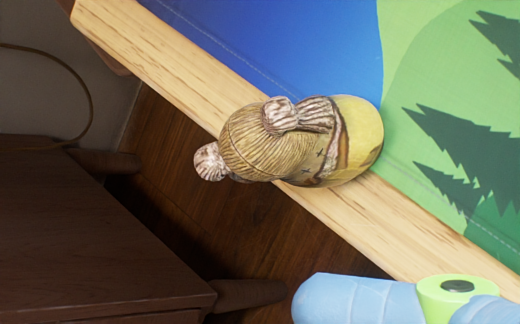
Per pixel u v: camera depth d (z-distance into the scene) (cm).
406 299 19.4
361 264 133.2
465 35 39.5
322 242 137.5
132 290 121.4
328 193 44.0
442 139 40.0
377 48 42.2
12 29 142.1
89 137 160.6
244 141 37.5
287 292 141.3
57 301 113.1
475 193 39.0
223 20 48.0
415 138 40.9
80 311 114.6
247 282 136.4
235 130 37.7
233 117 38.1
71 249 124.6
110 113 160.9
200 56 49.3
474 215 39.0
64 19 146.7
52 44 147.5
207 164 38.6
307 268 139.1
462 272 39.6
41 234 125.1
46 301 112.3
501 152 38.4
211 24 48.5
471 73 39.3
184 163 155.2
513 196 38.0
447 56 40.0
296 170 39.5
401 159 41.3
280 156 37.7
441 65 40.1
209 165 38.5
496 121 38.5
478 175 39.0
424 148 40.6
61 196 136.3
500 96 38.4
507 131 38.2
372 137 40.0
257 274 145.1
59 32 147.3
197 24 49.1
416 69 40.9
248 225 146.4
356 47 42.9
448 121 39.9
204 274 152.0
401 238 41.5
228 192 149.1
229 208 148.9
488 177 38.7
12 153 142.3
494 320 18.0
